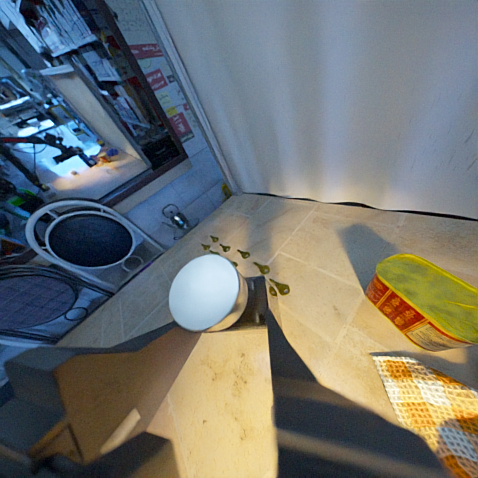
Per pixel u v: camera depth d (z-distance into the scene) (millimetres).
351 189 369
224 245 474
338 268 288
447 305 145
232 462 180
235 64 335
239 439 190
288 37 254
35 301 751
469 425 138
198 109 486
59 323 969
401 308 174
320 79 258
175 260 531
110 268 1055
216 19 301
